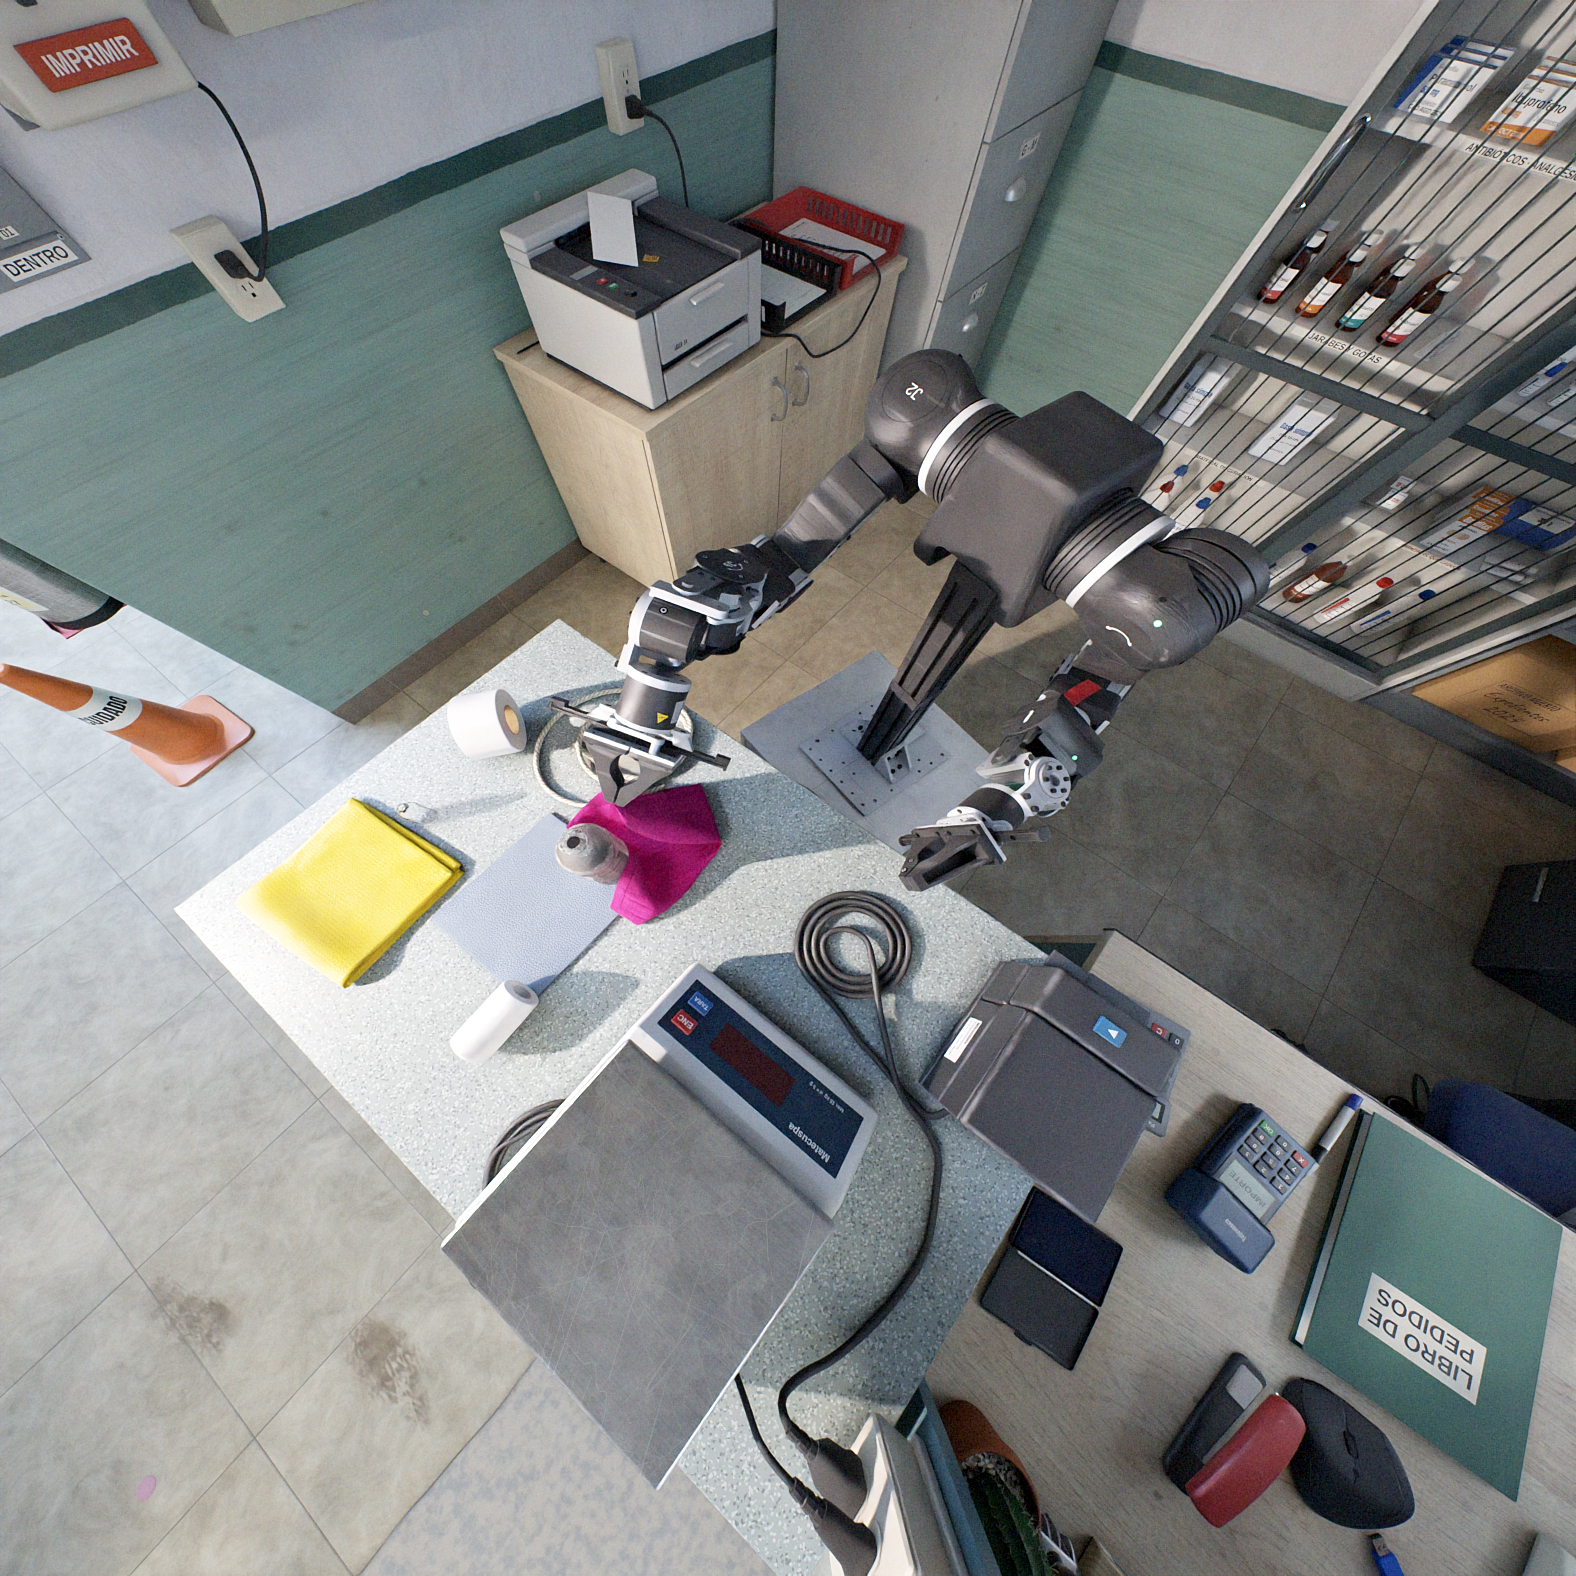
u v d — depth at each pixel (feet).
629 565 5.755
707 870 2.030
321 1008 1.824
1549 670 4.611
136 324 2.764
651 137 3.971
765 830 2.095
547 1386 3.548
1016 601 1.648
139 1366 3.574
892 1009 1.852
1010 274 5.480
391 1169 4.015
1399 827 5.205
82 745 5.316
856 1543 1.137
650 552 5.194
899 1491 1.216
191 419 3.141
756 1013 1.725
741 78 4.170
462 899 1.961
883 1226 1.617
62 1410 3.487
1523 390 3.714
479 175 3.388
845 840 2.084
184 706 5.452
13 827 4.984
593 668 2.372
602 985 1.867
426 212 3.315
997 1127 1.372
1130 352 5.486
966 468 1.500
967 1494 1.273
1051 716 1.812
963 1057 1.611
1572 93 2.873
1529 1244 1.964
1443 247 3.873
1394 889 4.967
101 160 2.393
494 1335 3.663
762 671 5.783
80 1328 3.643
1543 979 4.340
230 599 3.894
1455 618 4.750
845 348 4.868
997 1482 1.584
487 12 2.963
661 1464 1.167
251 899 1.901
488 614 5.818
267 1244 3.833
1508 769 5.393
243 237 2.839
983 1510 1.503
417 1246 3.842
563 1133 1.400
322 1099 4.183
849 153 4.399
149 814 5.053
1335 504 4.556
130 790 5.143
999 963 1.890
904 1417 1.512
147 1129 4.088
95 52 2.016
